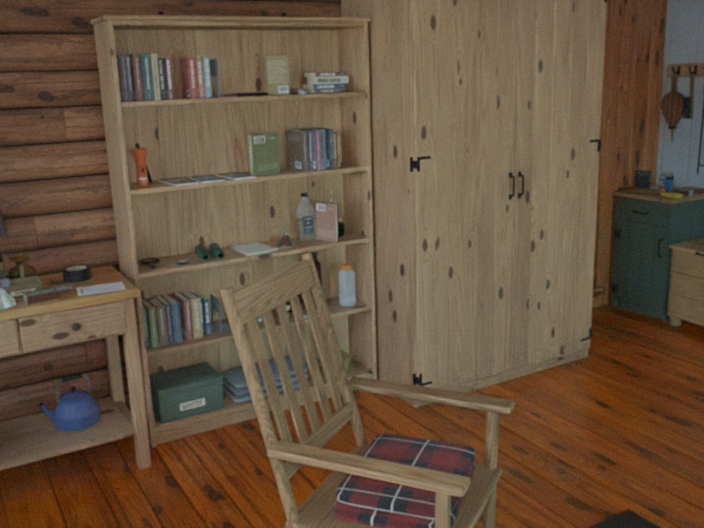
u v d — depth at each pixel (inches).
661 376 155.95
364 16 140.28
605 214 197.74
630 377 155.89
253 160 134.03
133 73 120.83
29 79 122.32
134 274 124.95
